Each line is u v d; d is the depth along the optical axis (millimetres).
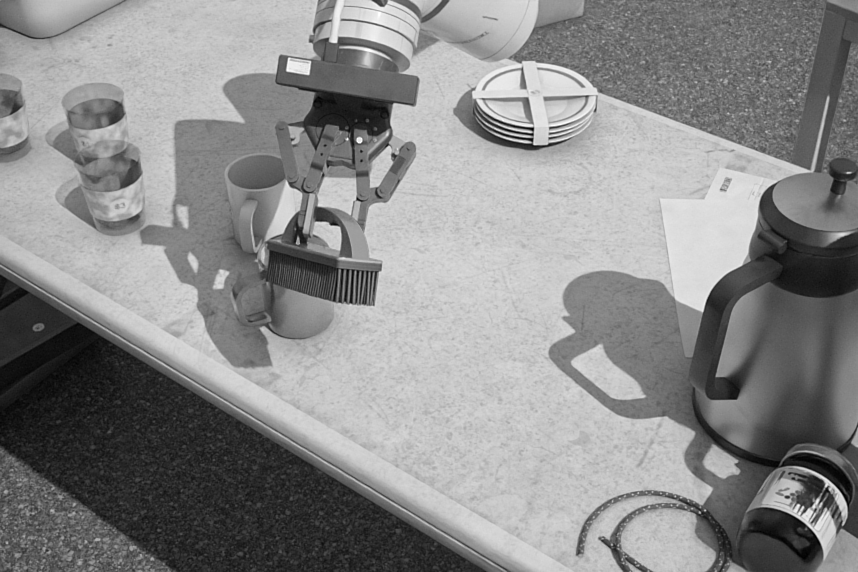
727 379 1217
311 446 1278
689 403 1305
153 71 1834
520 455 1249
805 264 1110
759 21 3486
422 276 1467
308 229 1130
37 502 2156
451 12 1213
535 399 1310
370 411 1297
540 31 3445
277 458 2233
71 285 1456
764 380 1187
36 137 1699
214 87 1799
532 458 1246
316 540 2091
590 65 3302
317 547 2080
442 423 1284
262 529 2109
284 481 2191
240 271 1475
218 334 1390
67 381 2386
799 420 1197
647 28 3457
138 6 1992
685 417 1289
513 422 1285
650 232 1531
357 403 1306
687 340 1379
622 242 1516
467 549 1193
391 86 1077
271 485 2184
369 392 1319
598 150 1671
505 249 1506
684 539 1168
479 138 1694
